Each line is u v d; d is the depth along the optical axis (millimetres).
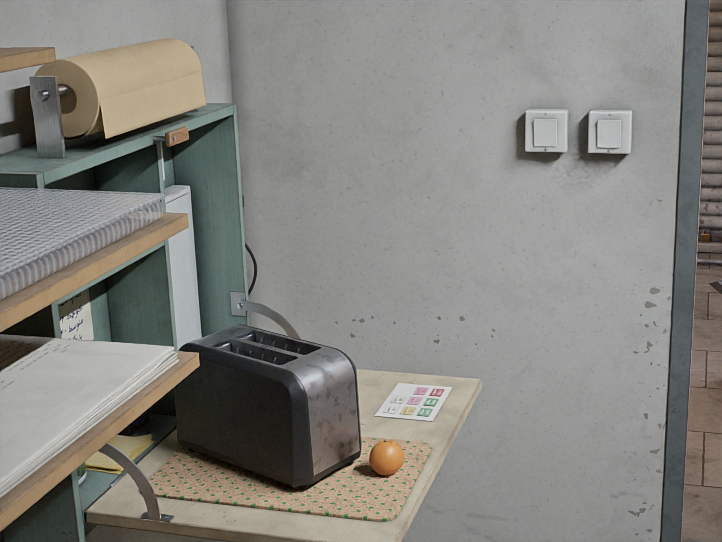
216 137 2040
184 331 2070
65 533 1584
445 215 2287
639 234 2183
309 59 2278
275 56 2298
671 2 2047
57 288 1093
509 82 2174
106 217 1353
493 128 2208
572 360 2295
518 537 2445
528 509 2419
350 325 2419
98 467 1708
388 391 1975
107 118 1571
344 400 1635
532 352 2316
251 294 2468
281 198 2383
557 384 2319
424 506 2491
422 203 2295
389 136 2275
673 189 2140
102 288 1858
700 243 5870
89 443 1166
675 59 2073
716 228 5880
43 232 1290
